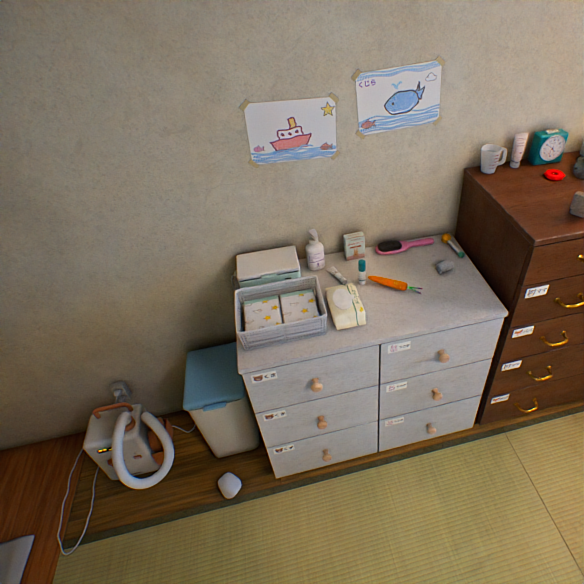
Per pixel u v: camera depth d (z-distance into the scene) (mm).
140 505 1655
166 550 1529
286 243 1529
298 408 1396
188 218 1376
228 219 1413
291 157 1330
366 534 1548
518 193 1360
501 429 1842
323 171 1388
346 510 1613
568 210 1275
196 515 1616
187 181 1298
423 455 1766
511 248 1299
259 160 1311
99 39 1027
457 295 1404
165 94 1136
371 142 1365
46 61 1029
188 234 1412
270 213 1437
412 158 1438
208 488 1696
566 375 1706
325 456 1579
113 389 1738
